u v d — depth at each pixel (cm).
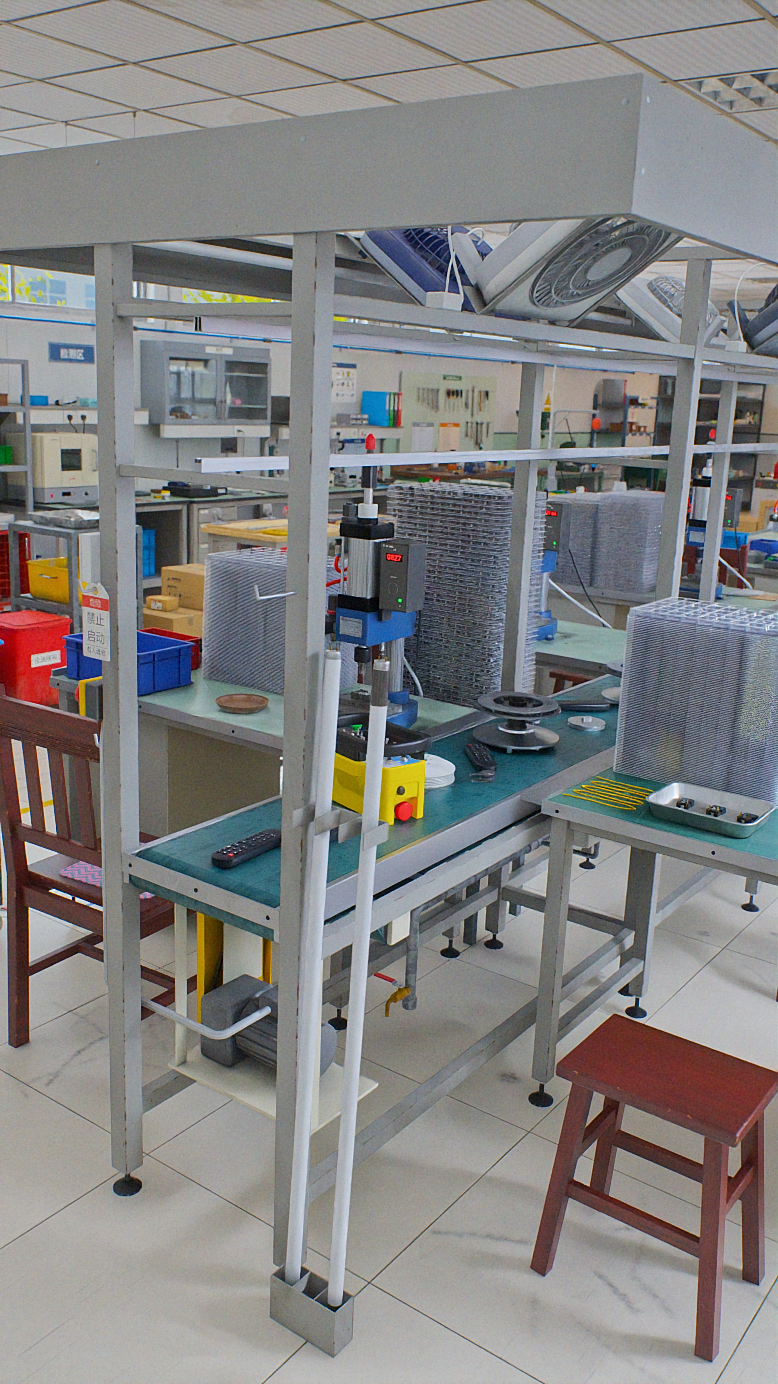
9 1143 255.4
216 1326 208.1
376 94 507.2
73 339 849.3
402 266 285.1
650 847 249.6
